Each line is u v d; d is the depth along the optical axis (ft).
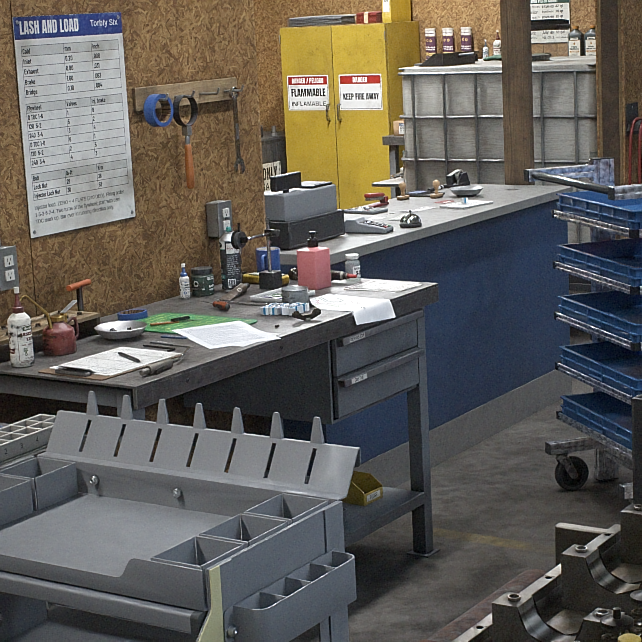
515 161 23.810
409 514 18.742
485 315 21.550
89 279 15.466
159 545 8.257
